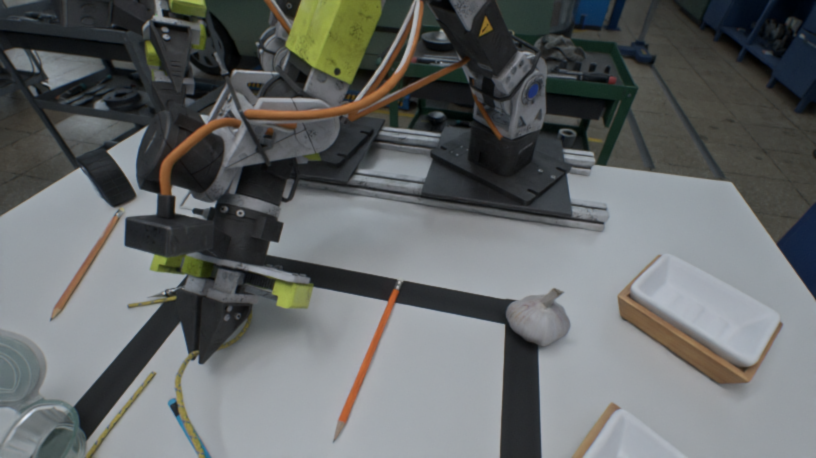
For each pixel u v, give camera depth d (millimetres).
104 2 370
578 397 354
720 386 364
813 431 335
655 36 4579
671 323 374
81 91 1890
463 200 522
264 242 357
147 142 305
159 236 266
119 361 371
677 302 411
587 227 526
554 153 614
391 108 1310
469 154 570
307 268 466
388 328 405
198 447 288
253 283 357
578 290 449
